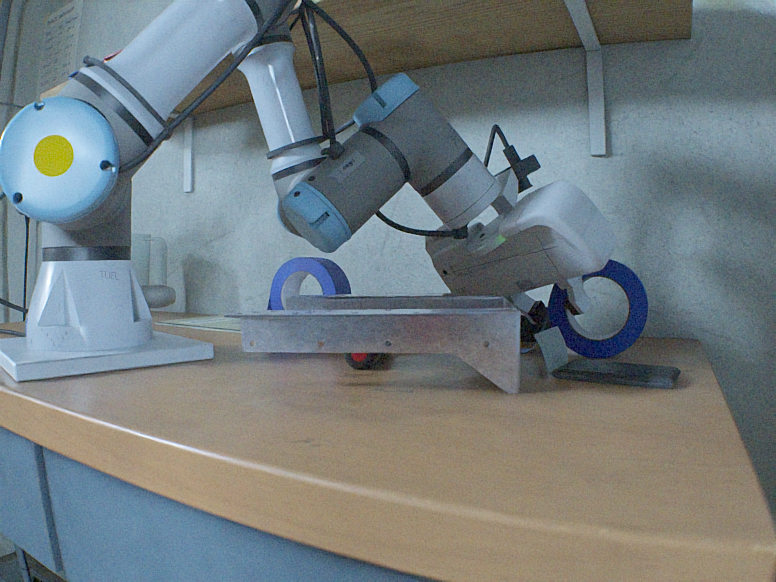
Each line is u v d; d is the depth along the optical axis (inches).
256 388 15.55
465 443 10.70
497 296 18.97
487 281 21.39
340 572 10.06
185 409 13.07
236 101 36.76
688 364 18.29
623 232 26.56
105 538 13.91
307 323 15.39
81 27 47.41
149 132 15.37
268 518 9.51
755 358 23.79
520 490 8.31
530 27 24.62
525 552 7.32
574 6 21.38
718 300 24.55
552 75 27.63
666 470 8.73
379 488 8.53
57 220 14.00
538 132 28.23
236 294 38.70
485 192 18.69
